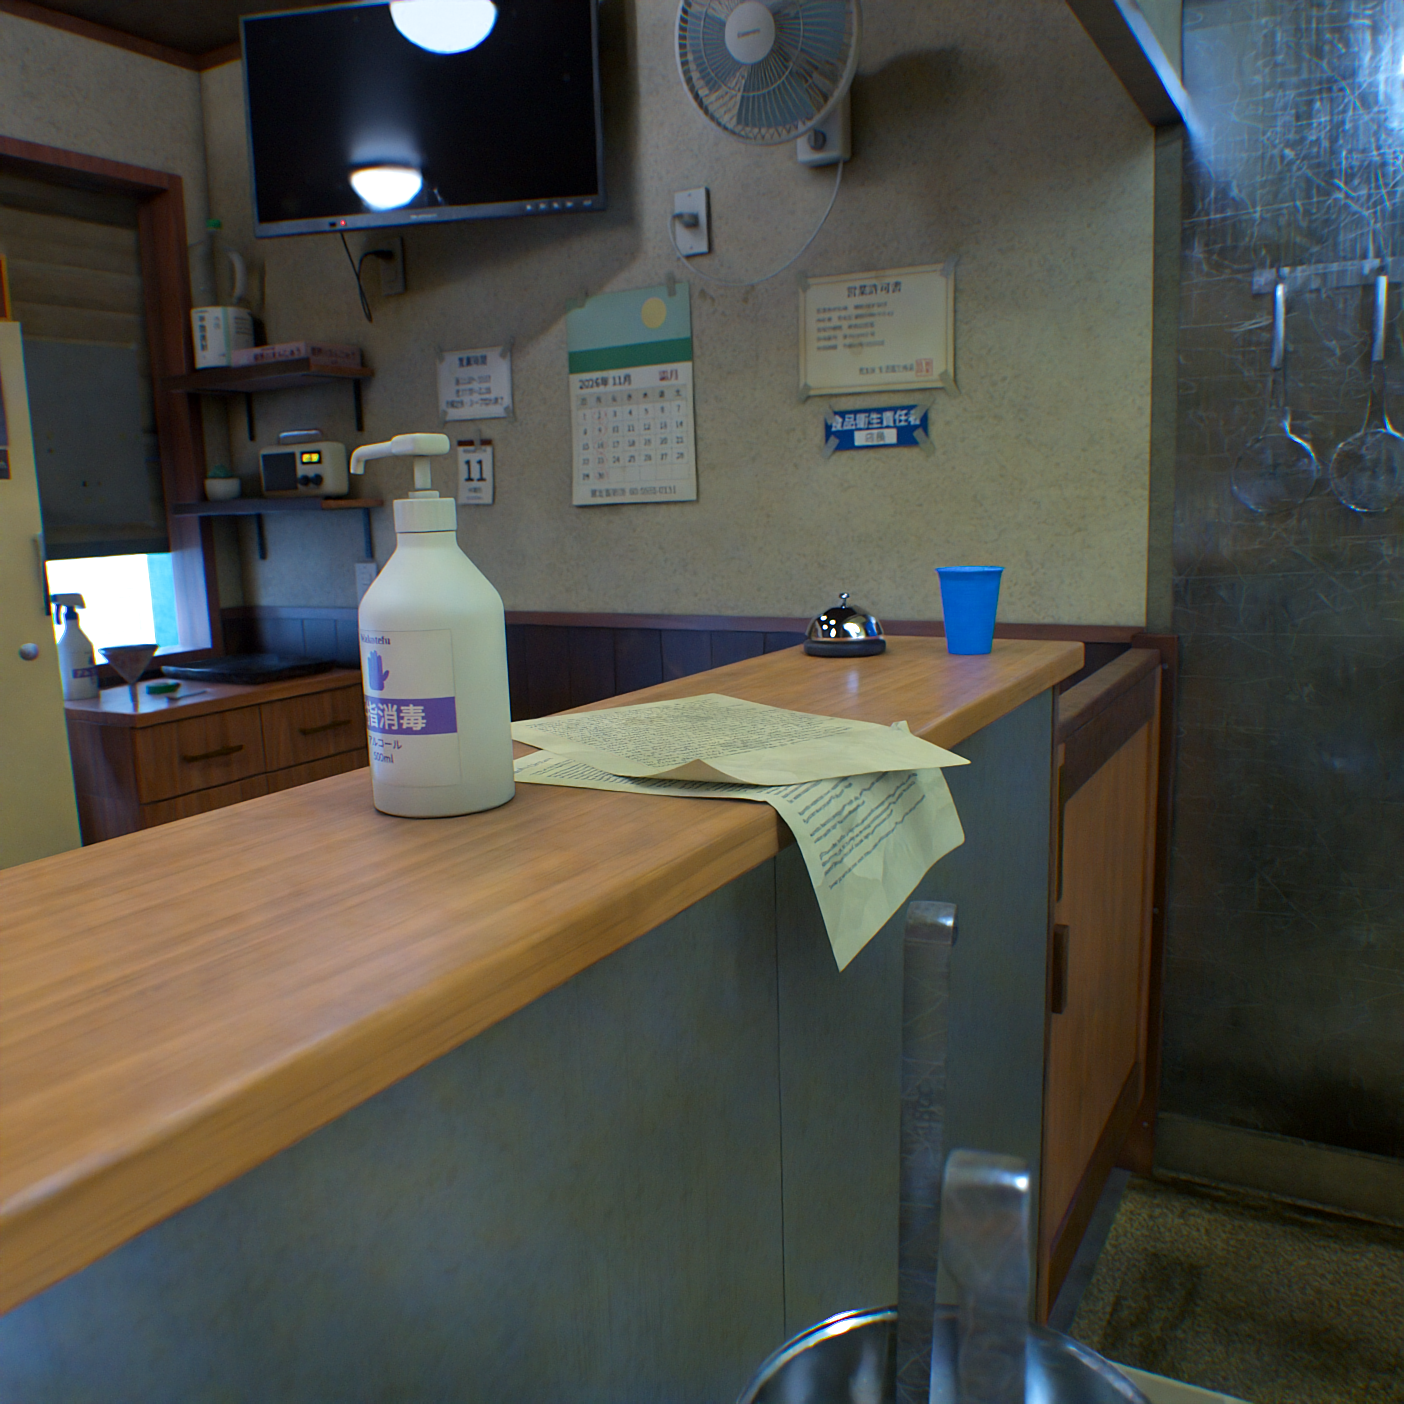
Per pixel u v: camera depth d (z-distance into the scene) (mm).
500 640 636
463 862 545
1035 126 1913
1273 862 1919
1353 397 1750
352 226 2329
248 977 416
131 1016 385
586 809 632
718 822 598
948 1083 1024
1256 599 1867
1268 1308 1713
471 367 2574
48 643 1988
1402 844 1817
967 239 2000
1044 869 1278
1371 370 1711
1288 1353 1618
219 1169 330
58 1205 288
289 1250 393
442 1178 458
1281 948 1934
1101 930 1652
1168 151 1822
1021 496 2029
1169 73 1662
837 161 2073
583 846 564
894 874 714
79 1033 373
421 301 2621
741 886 663
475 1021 425
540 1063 510
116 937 459
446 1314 464
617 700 976
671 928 599
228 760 2557
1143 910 1935
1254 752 1907
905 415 2103
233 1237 372
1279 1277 1781
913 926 402
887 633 2190
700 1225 645
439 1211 458
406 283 2635
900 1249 411
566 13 2199
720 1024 651
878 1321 418
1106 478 1953
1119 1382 381
